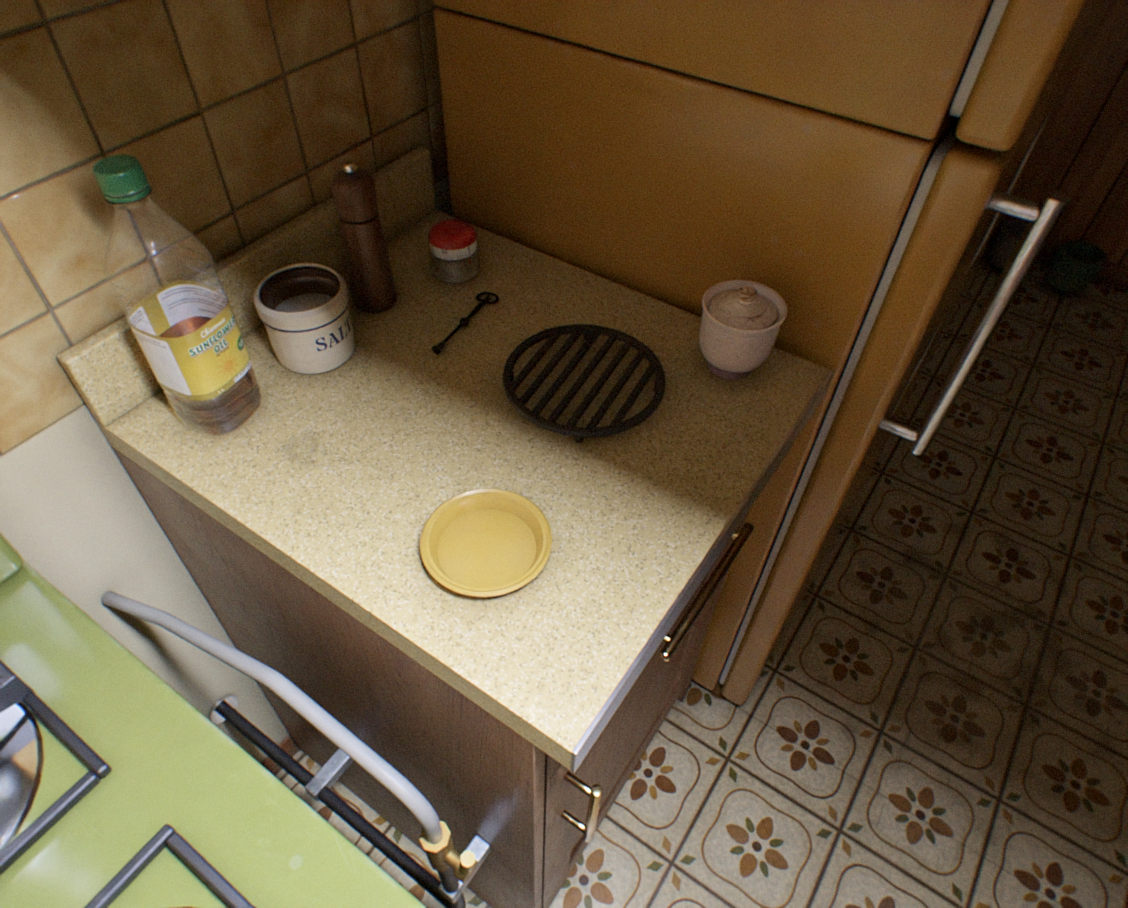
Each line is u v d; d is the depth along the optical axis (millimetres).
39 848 566
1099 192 2416
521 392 844
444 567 684
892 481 1961
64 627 688
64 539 847
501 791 778
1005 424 2101
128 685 652
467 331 913
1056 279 2473
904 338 817
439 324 922
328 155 916
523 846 875
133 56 685
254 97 802
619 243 963
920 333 807
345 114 910
